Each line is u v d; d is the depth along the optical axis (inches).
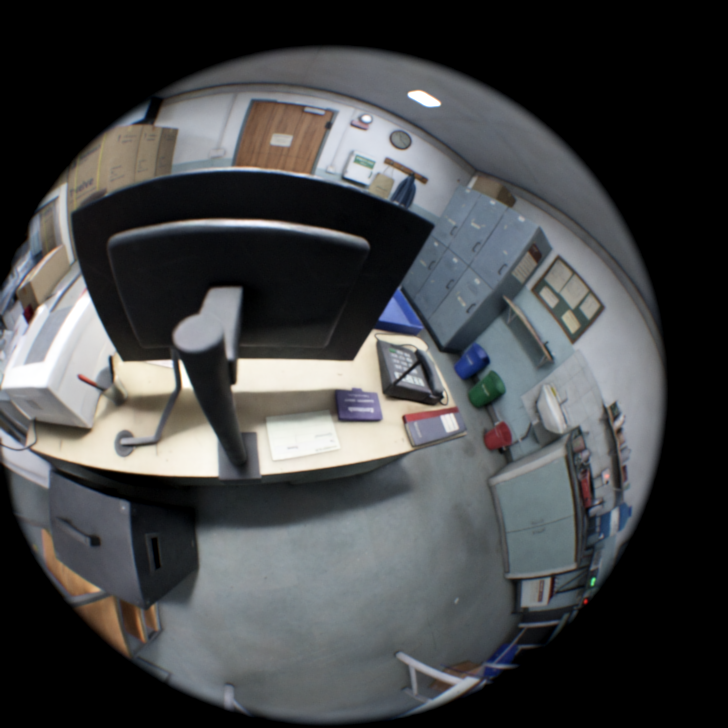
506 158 20.82
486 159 31.80
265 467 14.46
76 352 7.89
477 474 56.09
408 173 59.06
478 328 74.00
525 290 52.95
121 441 10.65
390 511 43.16
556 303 40.48
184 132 21.80
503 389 65.76
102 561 6.03
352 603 28.37
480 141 21.31
